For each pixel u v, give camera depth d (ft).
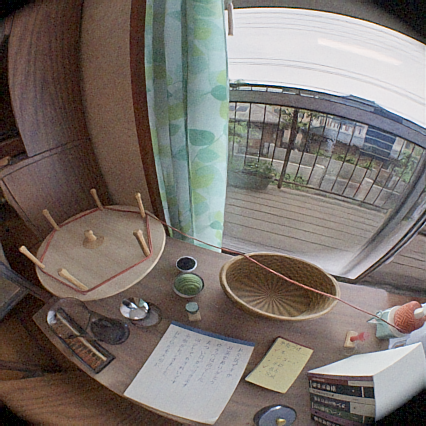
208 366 0.674
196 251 1.581
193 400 0.444
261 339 0.842
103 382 0.494
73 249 1.232
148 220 1.571
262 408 0.352
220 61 0.878
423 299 1.225
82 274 1.027
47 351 1.075
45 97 0.937
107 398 0.577
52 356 1.035
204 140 1.357
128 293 1.172
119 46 0.817
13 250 2.614
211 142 1.382
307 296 1.083
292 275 1.211
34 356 0.914
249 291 1.183
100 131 1.678
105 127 1.606
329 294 0.902
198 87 1.016
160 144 1.498
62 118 1.248
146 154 1.613
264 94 1.076
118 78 1.105
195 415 0.335
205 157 1.473
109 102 1.344
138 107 1.251
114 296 1.134
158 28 0.649
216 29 0.641
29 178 1.206
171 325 0.940
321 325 0.852
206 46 0.767
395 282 1.713
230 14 0.440
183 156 1.598
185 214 2.091
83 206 1.980
